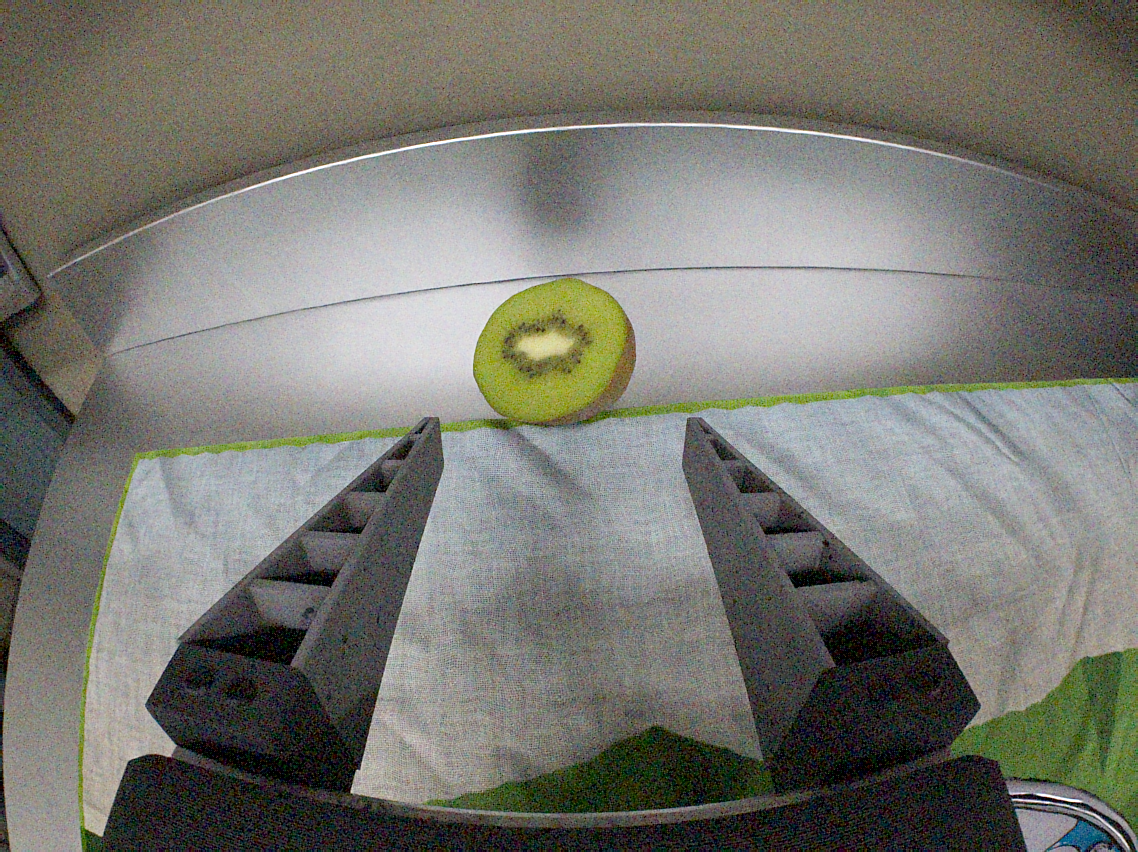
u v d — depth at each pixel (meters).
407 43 0.169
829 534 0.083
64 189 0.175
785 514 0.095
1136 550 0.137
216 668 0.053
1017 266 0.236
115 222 0.206
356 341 0.239
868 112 0.193
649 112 0.195
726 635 0.153
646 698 0.144
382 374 0.225
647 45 0.177
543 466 0.192
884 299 0.237
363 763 0.134
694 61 0.182
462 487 0.189
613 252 0.243
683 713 0.140
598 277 0.252
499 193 0.213
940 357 0.213
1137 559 0.134
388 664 0.153
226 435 0.212
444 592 0.167
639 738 0.137
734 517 0.096
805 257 0.245
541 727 0.141
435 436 0.132
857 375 0.209
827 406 0.200
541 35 0.172
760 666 0.076
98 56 0.124
